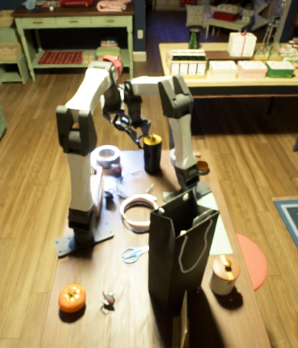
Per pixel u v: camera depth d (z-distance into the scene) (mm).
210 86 2368
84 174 849
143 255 970
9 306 1754
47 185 2532
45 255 2019
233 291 879
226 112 3447
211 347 764
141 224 1017
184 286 800
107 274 921
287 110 3480
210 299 861
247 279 908
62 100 3667
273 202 2380
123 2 3809
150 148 1181
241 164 2740
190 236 632
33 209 2329
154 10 7009
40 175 2628
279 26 4556
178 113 951
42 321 1691
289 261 1980
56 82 4049
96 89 830
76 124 3258
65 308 797
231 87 2381
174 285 748
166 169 1295
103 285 894
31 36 4300
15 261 1984
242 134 3107
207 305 848
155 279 794
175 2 6883
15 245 2079
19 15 3466
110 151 1350
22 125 3240
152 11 6936
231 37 2422
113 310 838
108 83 887
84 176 852
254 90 2406
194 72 2289
